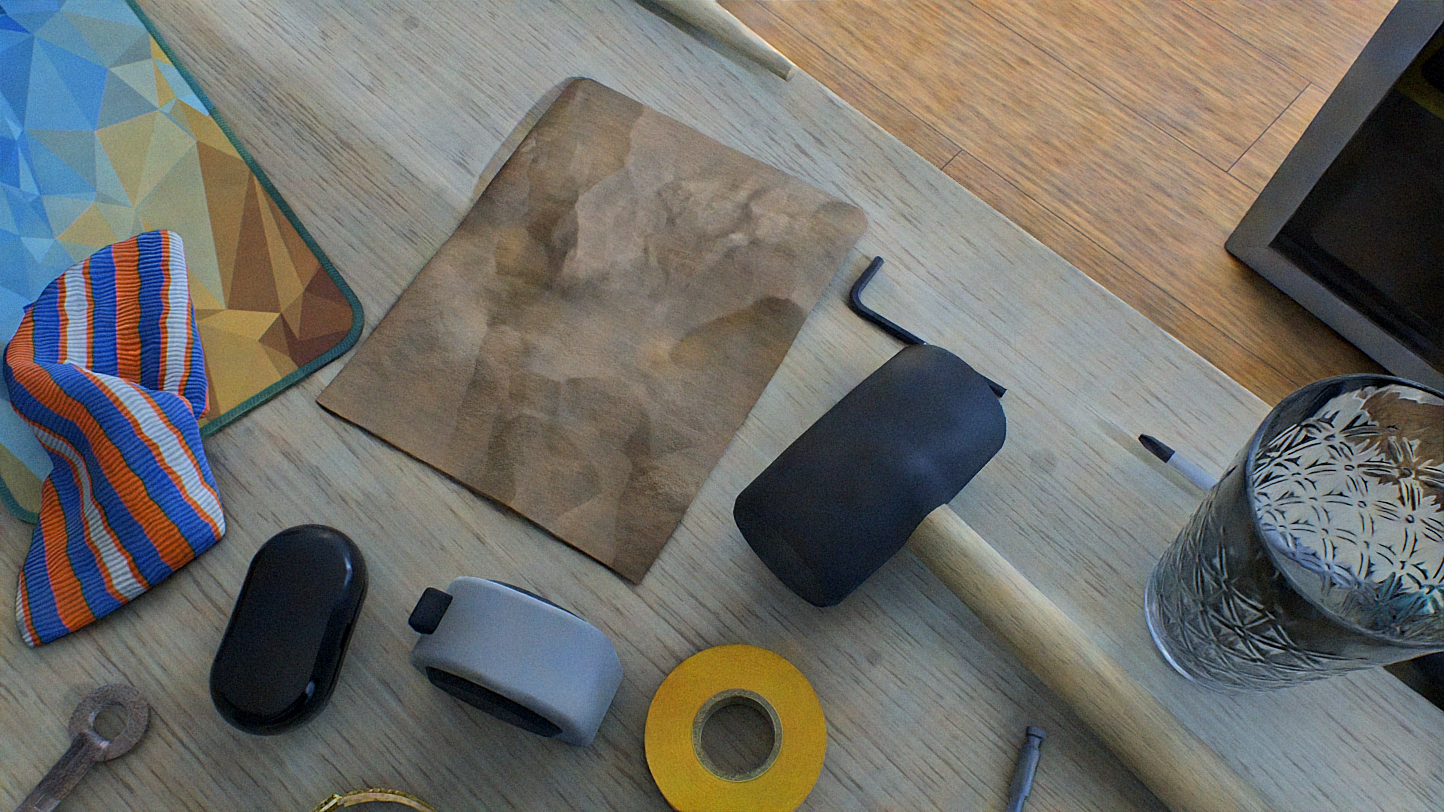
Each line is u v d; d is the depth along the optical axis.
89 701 0.405
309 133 0.515
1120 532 0.440
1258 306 1.335
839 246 0.487
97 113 0.516
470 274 0.483
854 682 0.416
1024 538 0.439
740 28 0.520
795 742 0.392
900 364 0.417
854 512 0.389
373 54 0.534
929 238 0.495
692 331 0.473
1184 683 0.417
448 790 0.400
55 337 0.450
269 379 0.462
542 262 0.486
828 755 0.405
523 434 0.449
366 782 0.401
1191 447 0.455
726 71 0.532
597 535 0.435
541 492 0.440
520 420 0.452
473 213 0.496
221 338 0.470
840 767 0.404
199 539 0.427
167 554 0.422
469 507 0.443
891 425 0.399
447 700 0.413
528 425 0.451
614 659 0.377
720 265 0.479
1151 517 0.443
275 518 0.441
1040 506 0.445
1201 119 1.446
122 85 0.523
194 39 0.537
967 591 0.401
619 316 0.476
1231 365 1.303
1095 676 0.388
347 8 0.545
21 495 0.441
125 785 0.400
